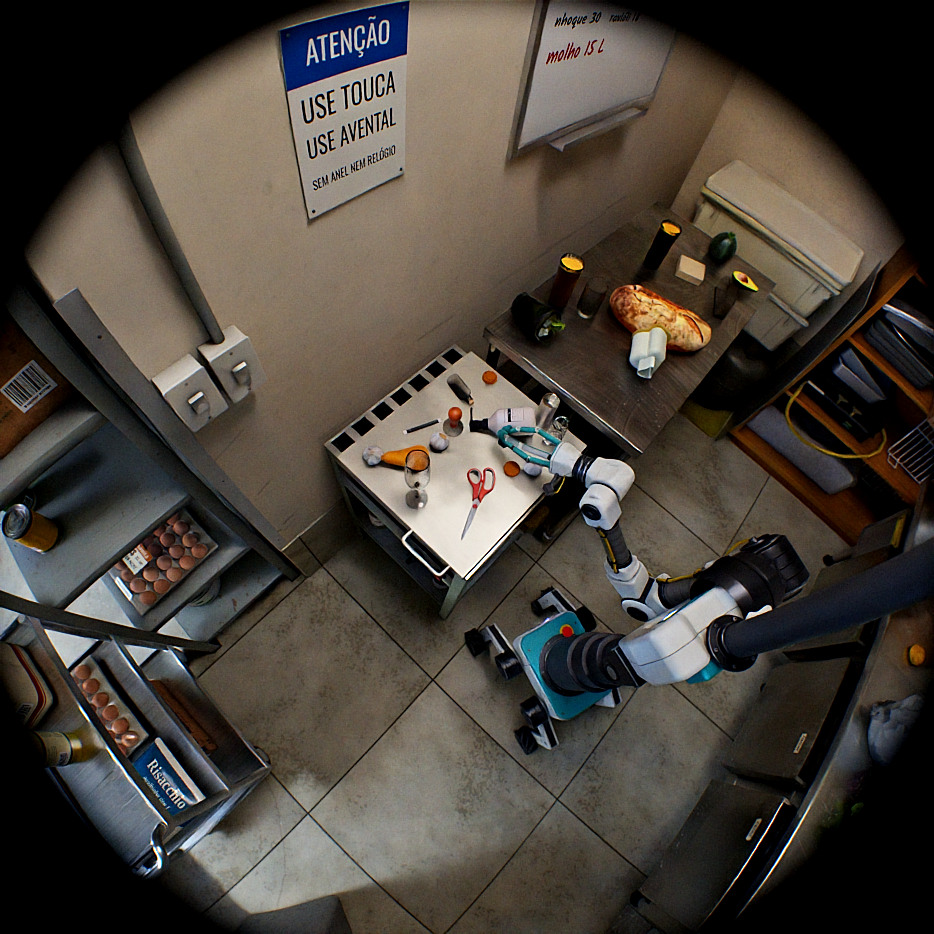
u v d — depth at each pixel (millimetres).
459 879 1446
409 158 726
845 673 1277
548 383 1201
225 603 1595
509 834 1525
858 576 428
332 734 1596
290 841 1431
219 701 1588
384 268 891
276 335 791
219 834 1405
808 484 2175
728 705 1796
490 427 1188
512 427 1158
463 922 1384
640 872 1506
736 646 622
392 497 1115
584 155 1153
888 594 382
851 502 2168
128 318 546
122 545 881
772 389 2048
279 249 665
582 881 1478
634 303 1226
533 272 1460
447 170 818
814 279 1608
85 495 912
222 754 1394
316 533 1553
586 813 1579
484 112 770
